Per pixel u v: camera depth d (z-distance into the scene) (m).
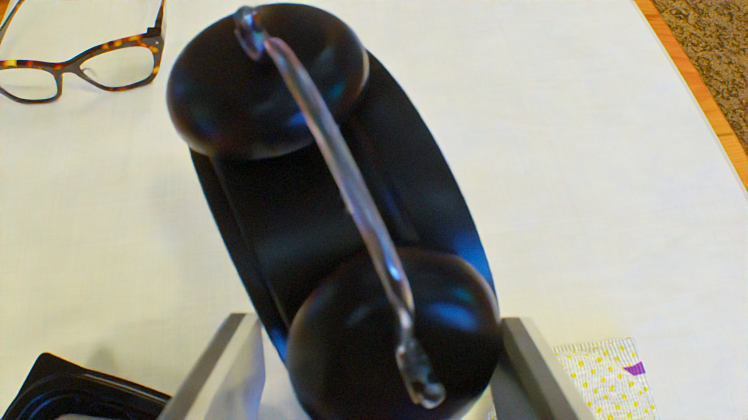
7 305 0.282
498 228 0.321
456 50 0.397
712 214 0.333
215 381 0.097
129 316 0.284
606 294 0.302
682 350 0.285
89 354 0.272
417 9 0.419
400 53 0.393
